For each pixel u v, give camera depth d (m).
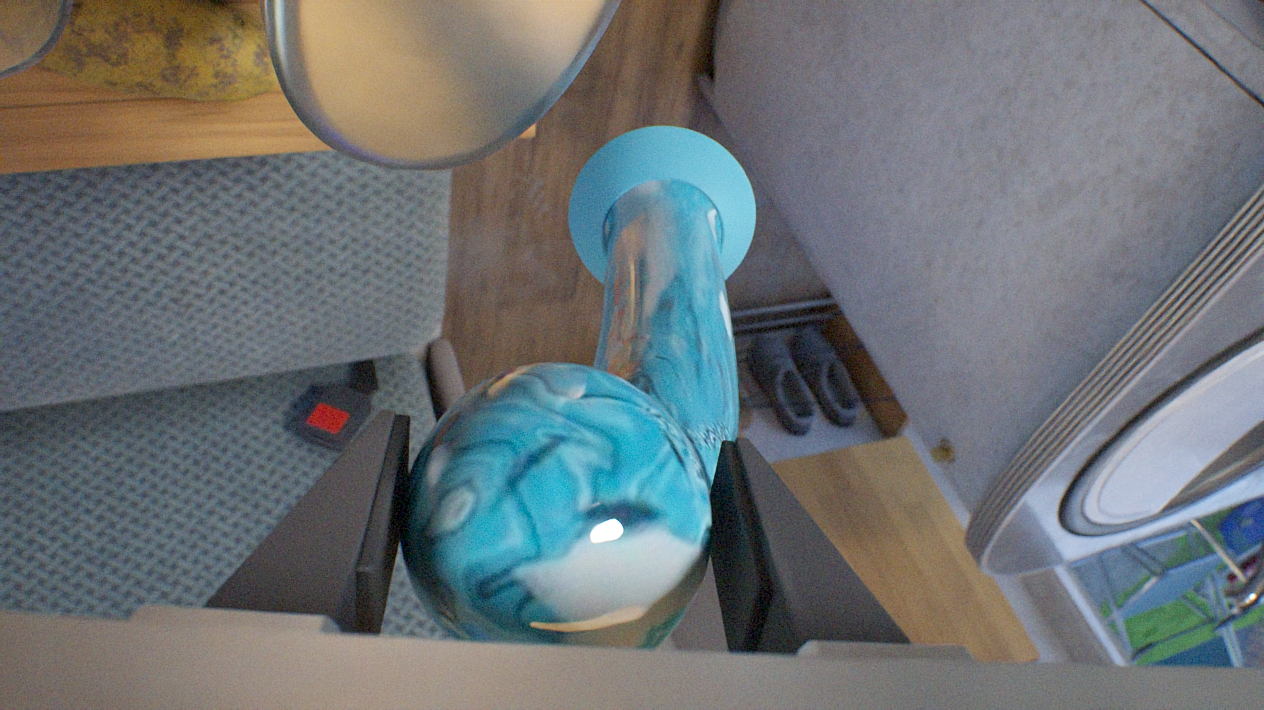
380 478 0.124
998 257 0.969
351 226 0.845
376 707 0.067
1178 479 1.072
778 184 1.354
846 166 1.176
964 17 0.992
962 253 1.012
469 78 0.201
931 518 1.874
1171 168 0.797
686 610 0.129
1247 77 0.733
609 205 0.276
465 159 0.217
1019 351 0.952
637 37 1.469
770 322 2.044
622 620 0.120
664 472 0.123
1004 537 1.016
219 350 0.899
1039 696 0.077
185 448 0.940
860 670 0.077
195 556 0.887
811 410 2.006
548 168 1.607
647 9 1.436
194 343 0.880
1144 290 0.825
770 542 0.121
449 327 1.819
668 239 0.236
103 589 0.848
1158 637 7.092
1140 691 0.080
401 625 0.890
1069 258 0.893
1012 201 0.949
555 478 0.116
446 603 0.116
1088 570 4.820
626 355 0.181
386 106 0.199
